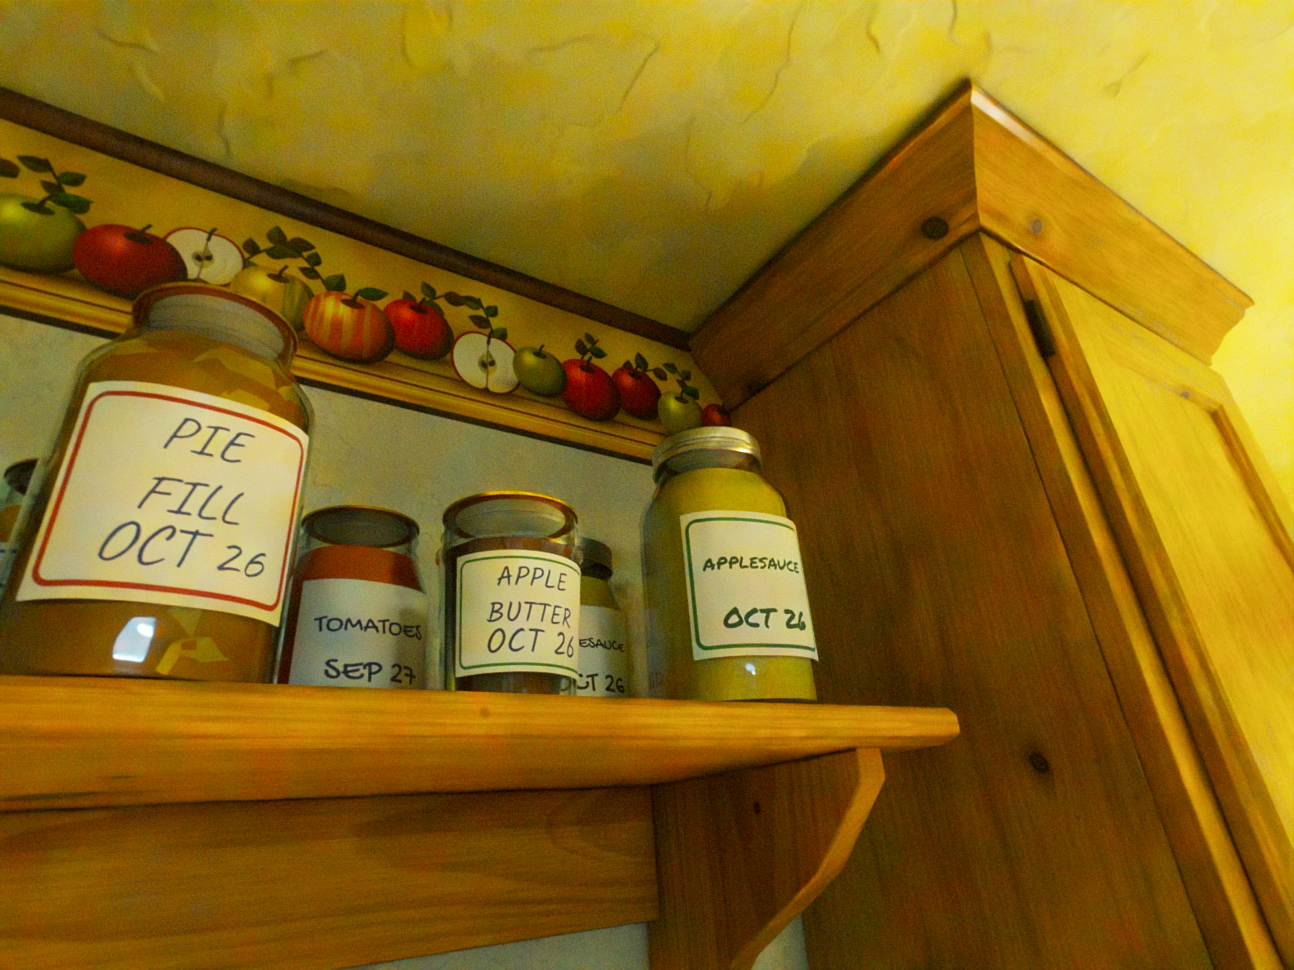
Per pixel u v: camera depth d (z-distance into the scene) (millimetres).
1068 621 457
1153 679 420
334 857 410
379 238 623
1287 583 592
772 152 589
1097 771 426
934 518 554
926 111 566
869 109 560
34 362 448
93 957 342
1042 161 594
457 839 449
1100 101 569
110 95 505
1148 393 601
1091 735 433
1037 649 469
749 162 597
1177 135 604
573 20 483
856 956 532
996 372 535
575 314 727
